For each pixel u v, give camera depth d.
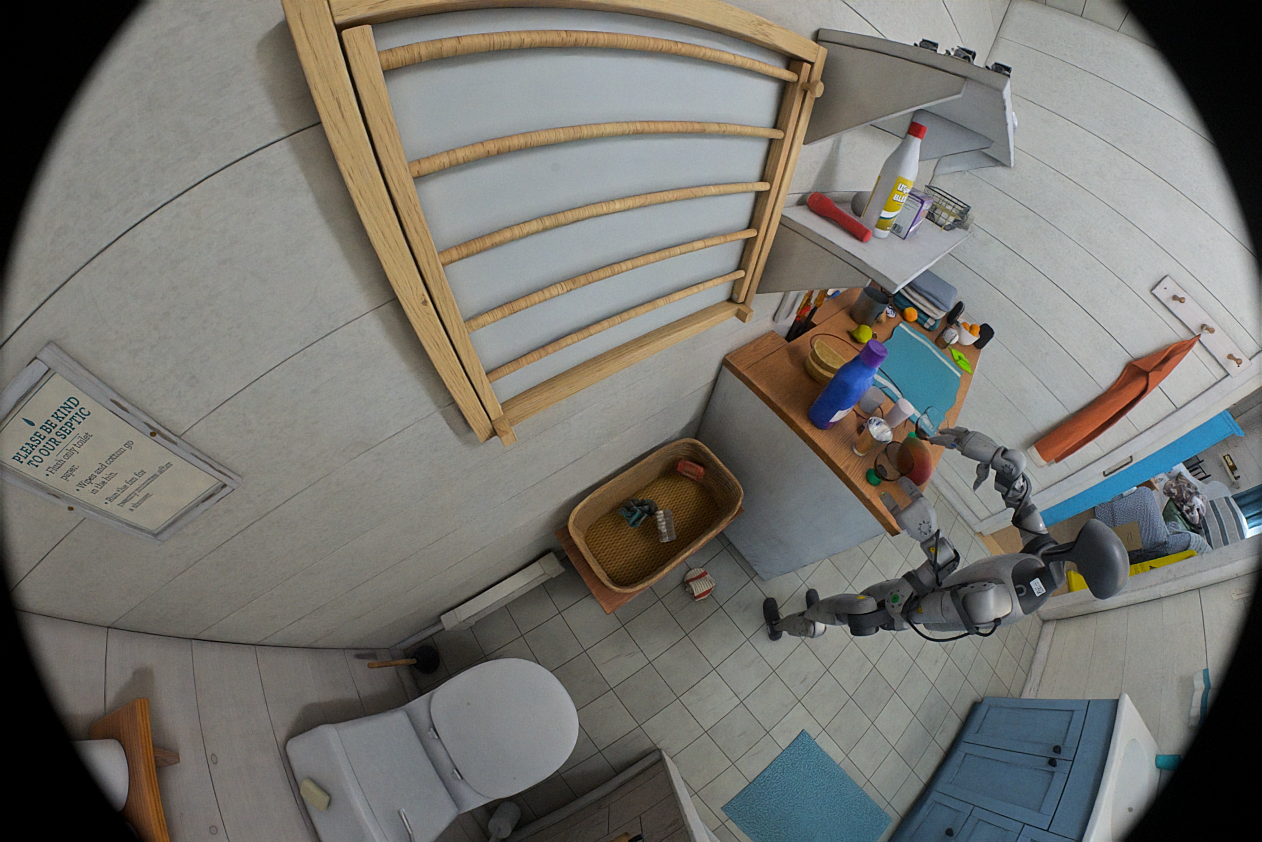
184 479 0.208
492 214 0.301
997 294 0.978
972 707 0.897
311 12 0.071
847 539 0.826
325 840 0.247
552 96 0.235
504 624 1.256
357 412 0.366
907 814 0.659
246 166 0.125
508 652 1.187
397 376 0.376
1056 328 0.782
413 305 0.289
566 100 0.245
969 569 0.466
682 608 1.336
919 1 0.259
